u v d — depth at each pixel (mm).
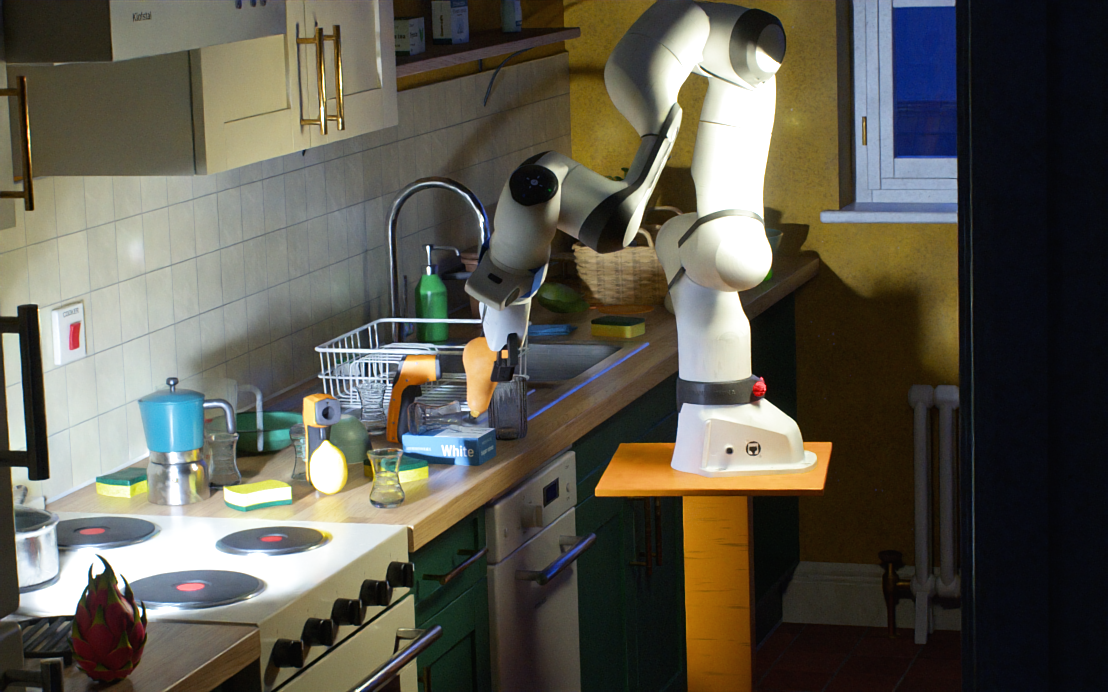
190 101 4079
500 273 3952
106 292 4483
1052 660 1576
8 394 4180
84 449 4420
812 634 6808
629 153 6847
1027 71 1520
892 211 6652
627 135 6841
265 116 4292
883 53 6777
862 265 6725
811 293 6774
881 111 6803
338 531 4049
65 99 4136
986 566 1581
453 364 5653
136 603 3662
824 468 4291
